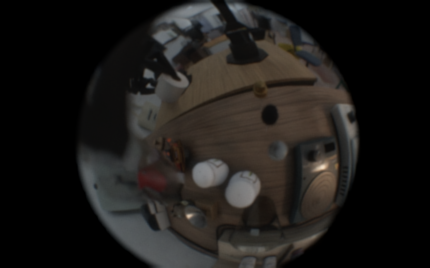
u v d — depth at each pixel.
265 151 0.151
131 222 0.156
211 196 0.183
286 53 0.148
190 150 0.242
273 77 0.179
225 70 0.277
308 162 0.084
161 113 0.463
